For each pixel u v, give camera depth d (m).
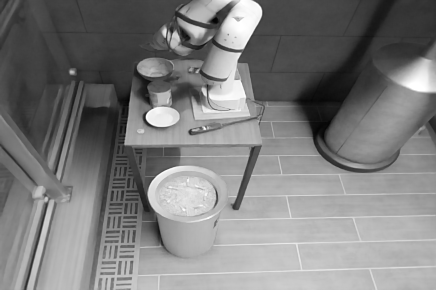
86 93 2.110
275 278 1.662
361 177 2.038
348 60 2.067
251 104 1.395
